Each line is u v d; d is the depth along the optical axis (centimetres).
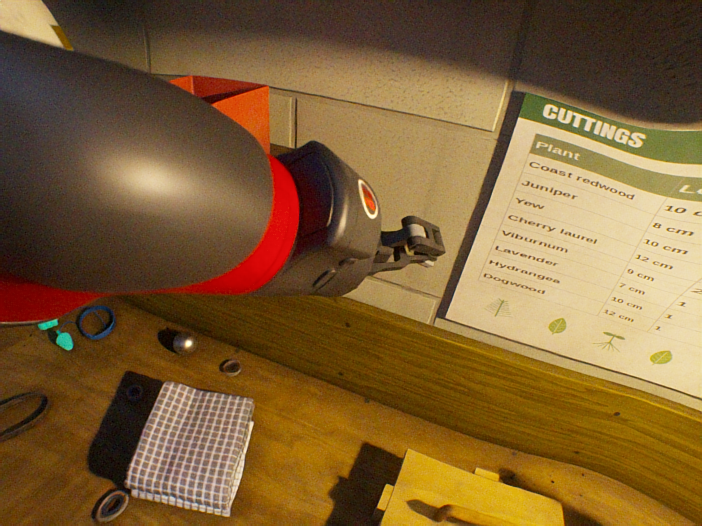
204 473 44.5
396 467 54.8
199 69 42.9
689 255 34.2
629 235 35.5
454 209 41.8
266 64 39.9
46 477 47.1
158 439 46.9
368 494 51.1
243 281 17.7
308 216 18.6
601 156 32.7
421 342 51.8
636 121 30.1
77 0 43.2
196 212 13.0
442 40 32.8
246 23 37.8
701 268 34.6
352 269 25.4
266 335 64.0
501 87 33.3
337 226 17.9
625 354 43.2
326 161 18.6
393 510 44.4
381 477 53.3
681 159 30.2
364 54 36.0
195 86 39.8
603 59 28.6
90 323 69.6
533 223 39.0
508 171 37.0
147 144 11.3
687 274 35.3
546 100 32.0
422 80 35.5
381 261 30.9
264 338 64.7
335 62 37.4
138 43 43.3
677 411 43.2
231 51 40.3
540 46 29.9
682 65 27.8
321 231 18.1
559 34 28.7
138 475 42.3
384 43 34.8
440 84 35.2
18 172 9.2
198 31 40.0
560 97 31.7
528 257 41.3
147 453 44.7
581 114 31.4
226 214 14.1
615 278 38.7
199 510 44.4
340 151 42.7
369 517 48.4
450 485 47.6
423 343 51.8
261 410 60.1
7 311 15.7
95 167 10.2
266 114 38.2
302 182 19.1
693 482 48.6
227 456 46.8
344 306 53.3
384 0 32.3
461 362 51.2
